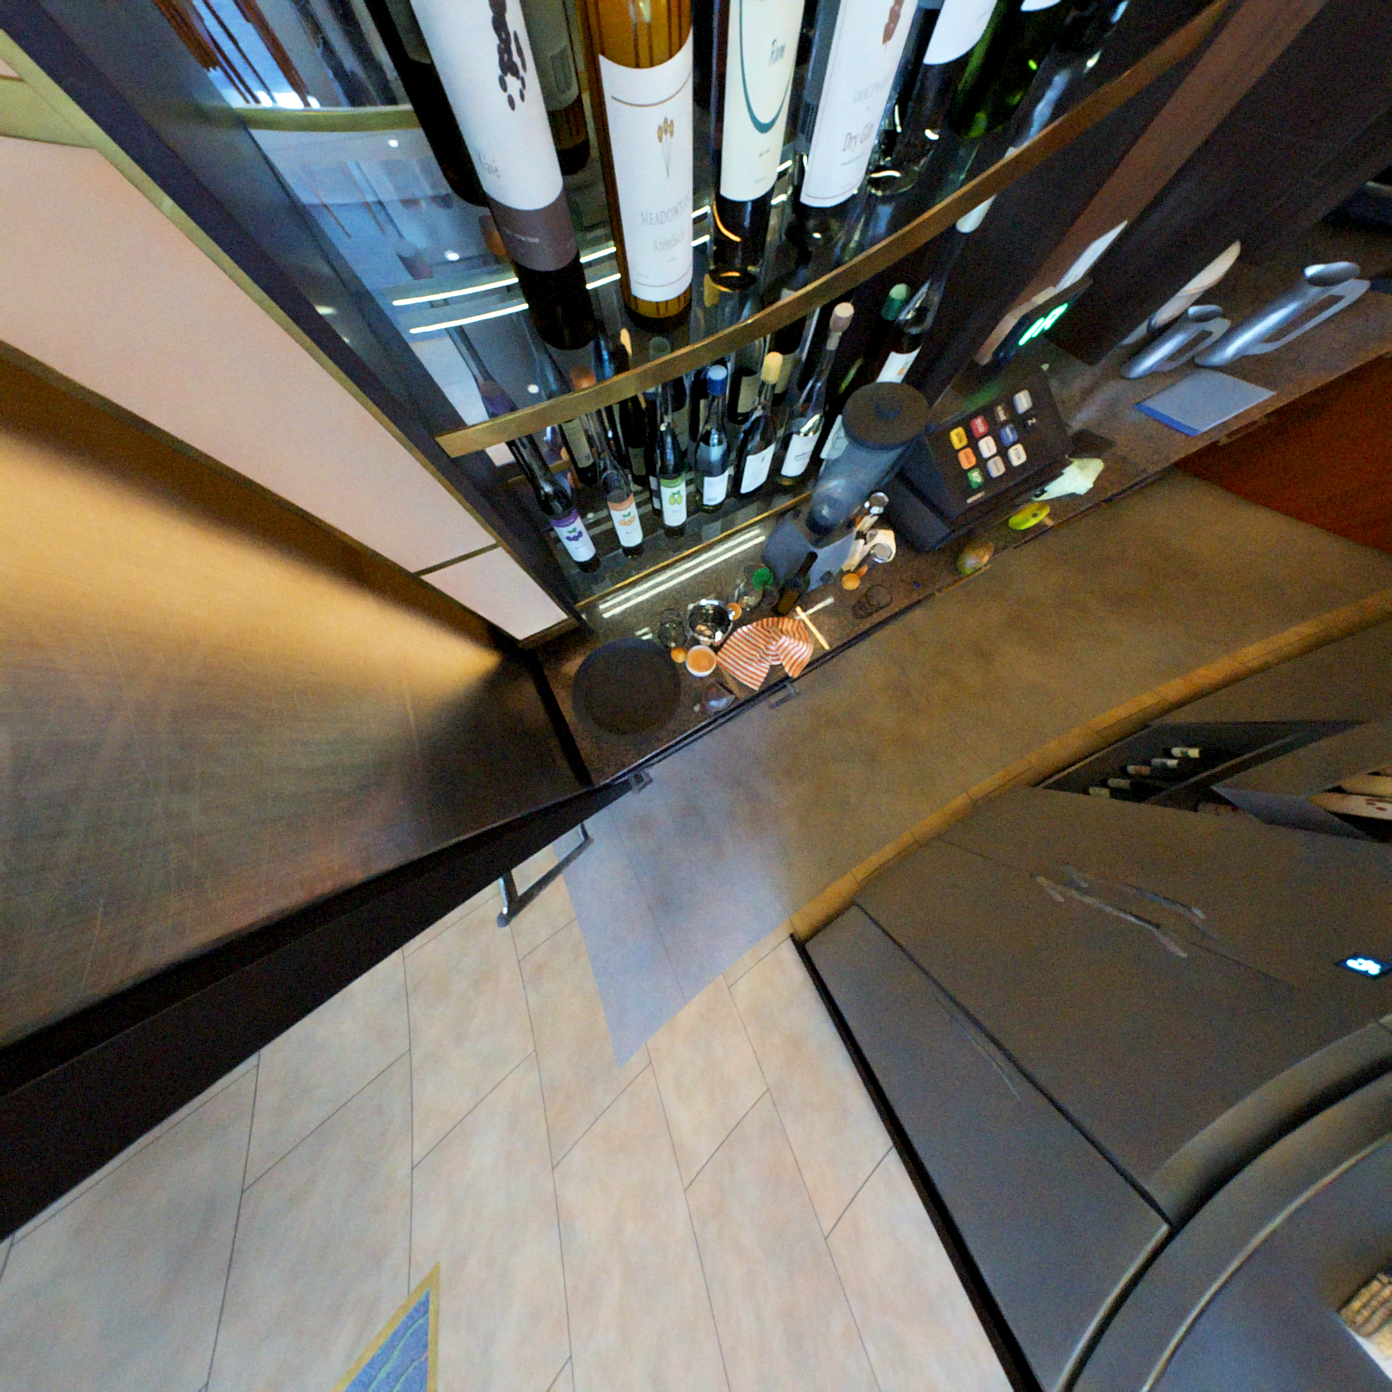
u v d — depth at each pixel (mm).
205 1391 1242
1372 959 800
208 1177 1330
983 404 896
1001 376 921
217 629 288
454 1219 1275
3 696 211
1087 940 929
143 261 267
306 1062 1380
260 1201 1309
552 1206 1272
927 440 871
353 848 277
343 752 306
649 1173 1283
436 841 340
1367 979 781
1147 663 1864
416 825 329
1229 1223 647
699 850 1550
